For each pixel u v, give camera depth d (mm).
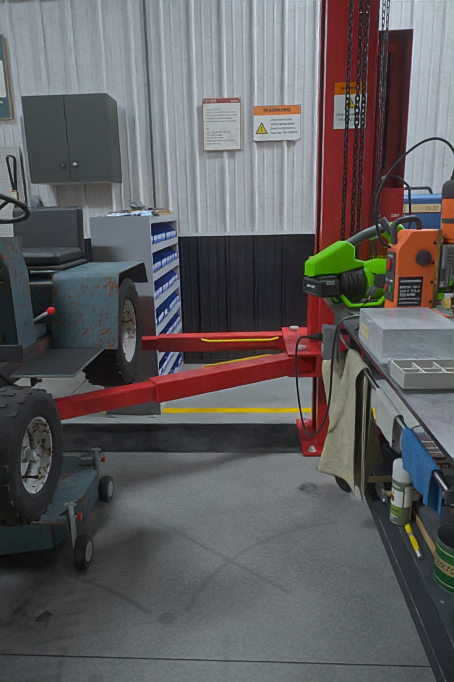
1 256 1940
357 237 1901
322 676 1427
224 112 3882
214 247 4166
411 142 3884
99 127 3681
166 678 1432
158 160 4018
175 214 4117
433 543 1490
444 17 3651
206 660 1491
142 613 1667
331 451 1839
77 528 2128
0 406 1372
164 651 1521
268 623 1615
